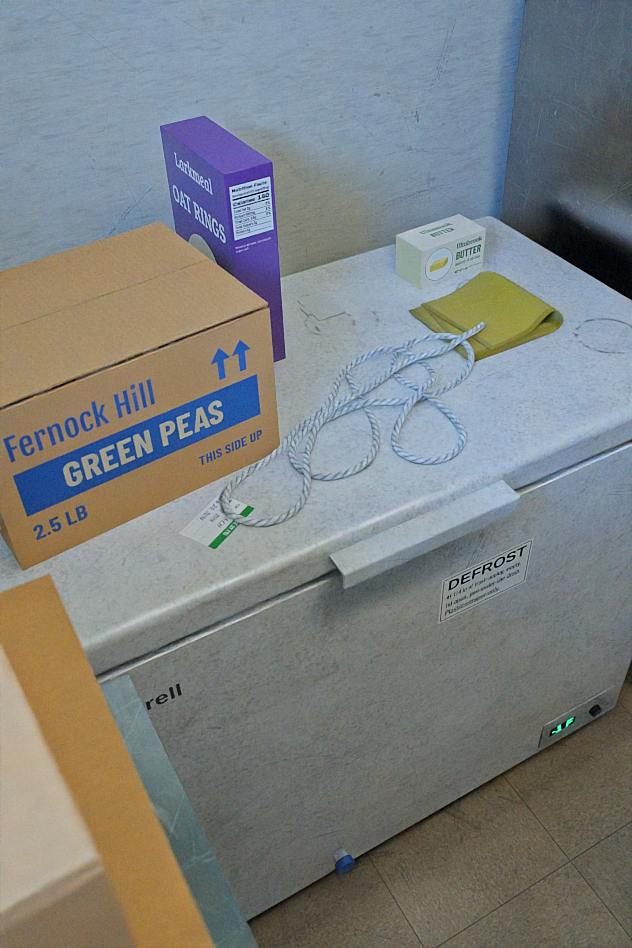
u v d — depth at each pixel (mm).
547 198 1490
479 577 1155
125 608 886
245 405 990
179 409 936
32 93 1148
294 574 948
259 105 1315
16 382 831
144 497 975
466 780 1541
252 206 1049
